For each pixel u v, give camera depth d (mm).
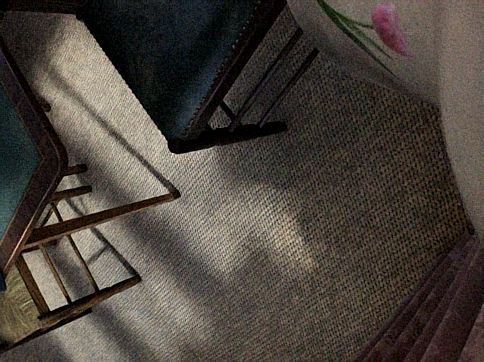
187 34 876
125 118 1683
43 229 1166
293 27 1258
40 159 771
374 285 1254
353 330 1312
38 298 1463
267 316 1476
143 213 1714
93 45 1719
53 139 747
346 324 1322
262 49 1323
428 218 1142
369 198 1221
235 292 1533
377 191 1206
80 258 1661
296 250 1374
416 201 1152
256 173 1406
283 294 1427
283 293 1426
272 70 1002
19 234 857
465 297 516
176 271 1670
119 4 961
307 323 1396
